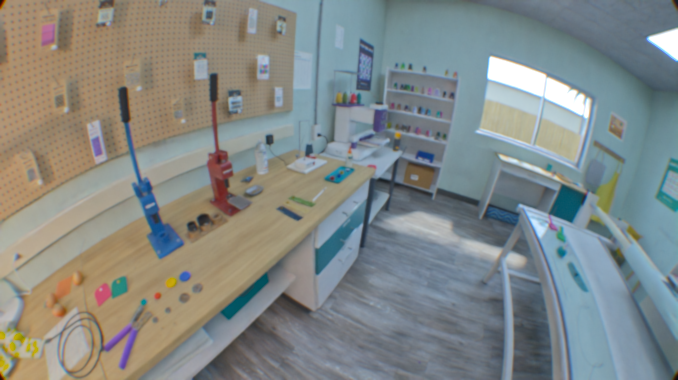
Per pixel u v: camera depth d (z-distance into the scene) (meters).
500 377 0.684
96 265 0.363
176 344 0.300
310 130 1.644
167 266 0.475
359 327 1.158
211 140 0.915
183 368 0.493
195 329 0.354
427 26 2.014
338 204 0.906
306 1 1.063
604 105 0.980
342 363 0.933
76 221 0.339
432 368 0.867
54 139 0.211
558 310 0.398
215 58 0.738
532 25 1.245
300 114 1.473
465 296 1.336
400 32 2.223
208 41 0.666
